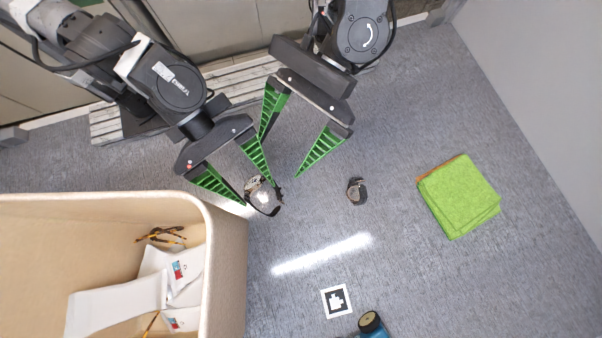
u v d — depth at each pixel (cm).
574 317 51.3
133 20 100.5
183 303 47.7
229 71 64.9
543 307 51.9
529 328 50.7
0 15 34.1
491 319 51.3
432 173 57.6
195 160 35.2
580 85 49.4
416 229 56.7
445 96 66.9
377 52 25.1
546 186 59.4
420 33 73.2
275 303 52.4
